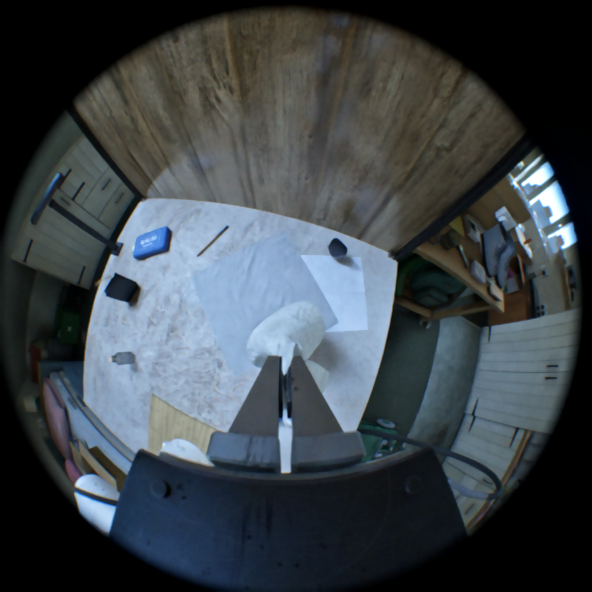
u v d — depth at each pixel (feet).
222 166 1.158
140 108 0.432
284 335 0.416
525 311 2.047
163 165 1.140
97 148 0.599
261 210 1.694
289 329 0.494
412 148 0.573
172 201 1.727
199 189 1.509
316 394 0.233
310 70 0.331
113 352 1.359
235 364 1.414
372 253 1.644
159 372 1.364
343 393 1.393
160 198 1.744
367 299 1.553
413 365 3.698
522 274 2.260
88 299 3.721
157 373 1.360
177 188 1.517
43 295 2.259
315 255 1.613
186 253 1.591
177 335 1.441
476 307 2.074
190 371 1.386
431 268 2.596
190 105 0.547
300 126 0.708
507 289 3.347
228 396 1.361
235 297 1.517
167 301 1.496
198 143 0.906
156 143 0.845
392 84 0.272
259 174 1.200
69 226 2.160
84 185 2.071
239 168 1.164
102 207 3.236
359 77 0.305
